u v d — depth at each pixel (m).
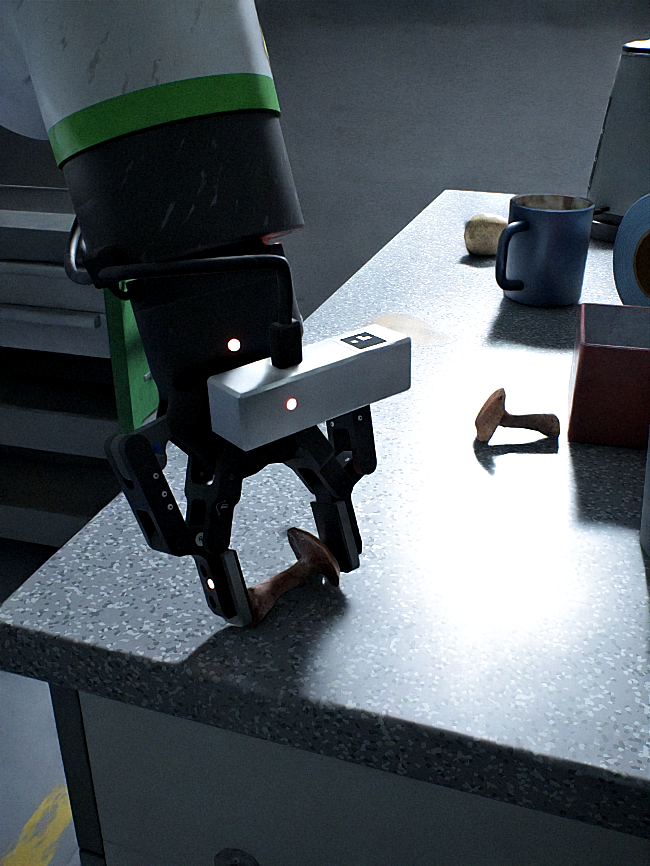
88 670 0.431
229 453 0.410
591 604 0.454
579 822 0.392
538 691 0.398
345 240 2.294
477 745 0.372
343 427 0.464
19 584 1.976
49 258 1.664
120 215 0.372
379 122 2.139
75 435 1.828
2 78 0.446
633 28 1.884
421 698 0.394
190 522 0.426
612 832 0.388
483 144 2.084
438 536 0.510
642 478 0.570
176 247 0.369
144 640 0.429
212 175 0.367
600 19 1.897
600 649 0.424
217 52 0.363
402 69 2.070
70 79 0.361
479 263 1.007
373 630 0.436
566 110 1.995
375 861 0.446
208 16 0.361
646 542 0.491
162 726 0.454
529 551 0.497
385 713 0.386
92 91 0.359
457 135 2.094
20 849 1.368
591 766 0.360
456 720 0.383
